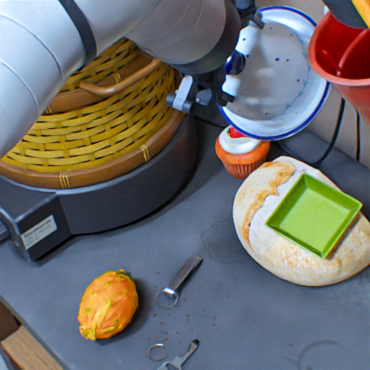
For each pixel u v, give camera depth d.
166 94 1.253
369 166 1.333
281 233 1.134
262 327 1.158
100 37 0.573
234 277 1.218
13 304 1.237
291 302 1.178
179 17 0.678
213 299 1.198
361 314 1.150
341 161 1.337
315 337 1.137
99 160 1.208
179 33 0.698
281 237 1.160
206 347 1.148
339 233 1.117
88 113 1.170
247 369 1.118
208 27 0.724
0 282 1.266
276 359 1.122
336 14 0.662
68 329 1.196
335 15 0.666
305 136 1.382
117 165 1.212
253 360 1.126
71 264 1.271
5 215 1.214
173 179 1.292
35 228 1.230
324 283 1.174
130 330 1.182
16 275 1.271
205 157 1.380
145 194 1.264
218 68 0.828
